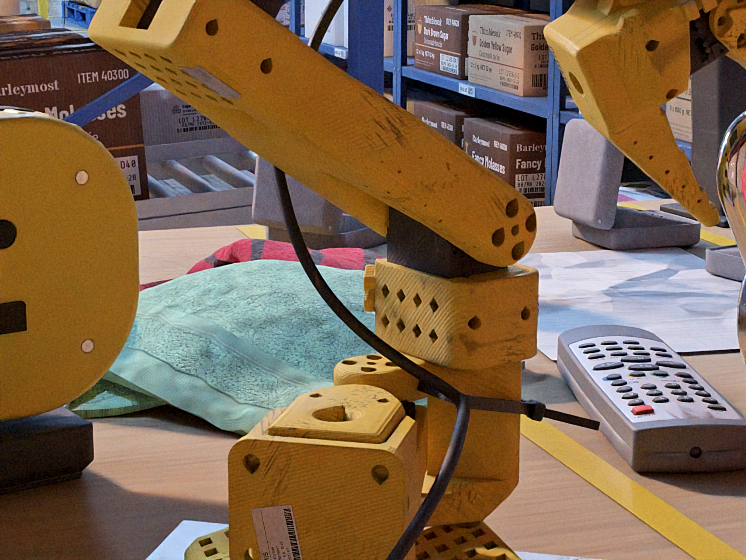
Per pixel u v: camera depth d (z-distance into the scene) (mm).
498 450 552
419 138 490
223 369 782
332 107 475
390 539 472
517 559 529
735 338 922
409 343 544
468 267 531
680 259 1119
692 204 614
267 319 808
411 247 541
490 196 511
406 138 487
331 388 519
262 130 498
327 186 529
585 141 1153
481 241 512
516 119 5141
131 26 471
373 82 3070
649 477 709
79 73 3048
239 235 1199
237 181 3377
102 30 473
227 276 846
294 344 799
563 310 982
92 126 3077
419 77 5433
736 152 609
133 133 3105
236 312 814
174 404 772
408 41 5910
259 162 1147
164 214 3062
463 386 543
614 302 1001
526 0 5678
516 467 556
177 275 1074
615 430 736
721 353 900
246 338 800
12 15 5020
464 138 5172
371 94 483
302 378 779
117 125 3092
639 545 636
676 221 1159
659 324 951
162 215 3061
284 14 7120
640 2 570
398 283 544
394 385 527
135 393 793
